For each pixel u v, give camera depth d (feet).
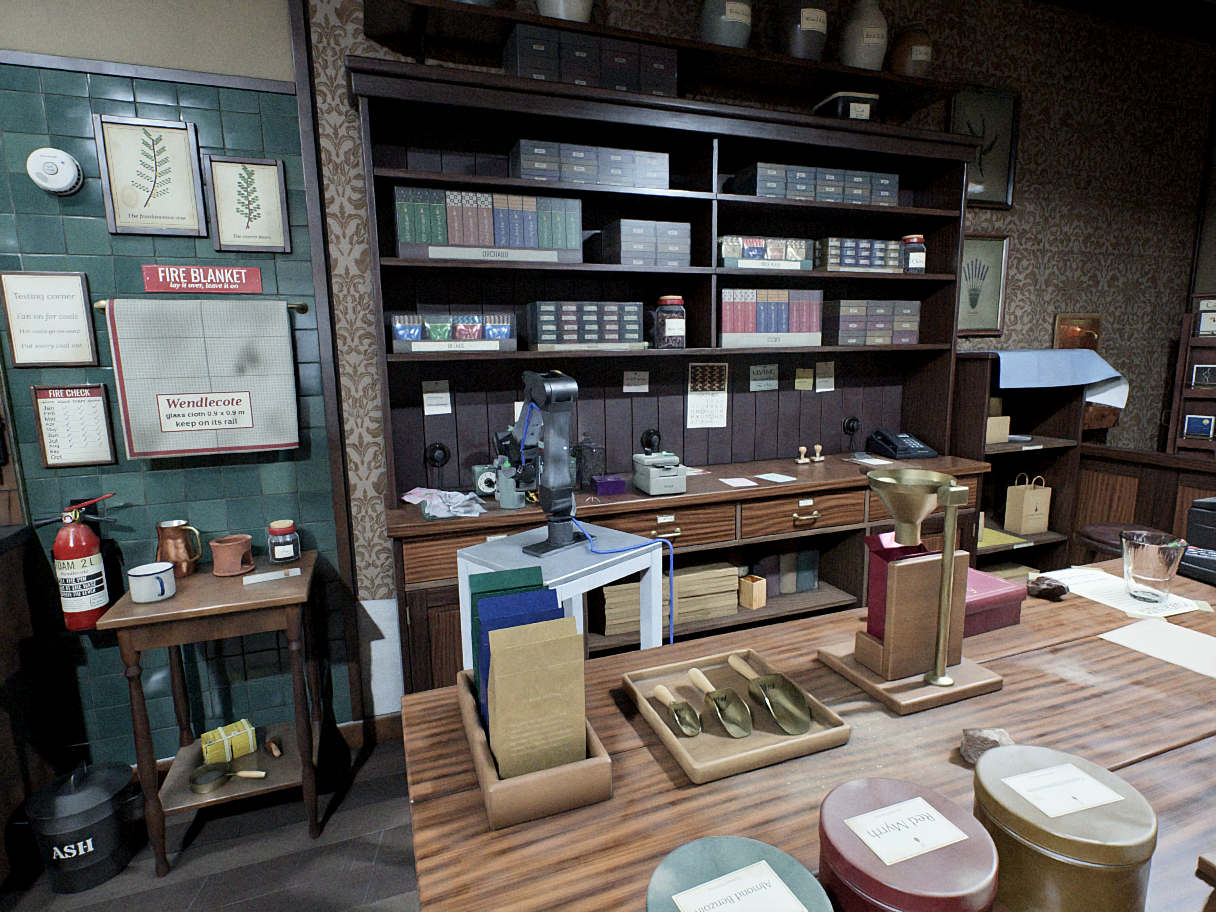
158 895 5.409
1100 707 2.590
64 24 5.585
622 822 2.008
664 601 7.213
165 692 6.618
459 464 7.252
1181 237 11.054
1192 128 10.744
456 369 7.086
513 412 7.378
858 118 7.570
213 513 6.528
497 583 2.561
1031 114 9.496
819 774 2.216
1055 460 9.335
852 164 8.446
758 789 2.146
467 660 5.181
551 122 6.686
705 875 1.466
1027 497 9.246
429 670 6.114
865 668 2.815
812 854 1.869
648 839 1.936
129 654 5.226
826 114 7.702
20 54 5.490
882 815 1.641
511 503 6.233
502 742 2.044
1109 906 1.561
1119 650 3.061
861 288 8.799
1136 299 10.891
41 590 6.120
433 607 6.074
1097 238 10.353
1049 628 3.308
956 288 8.347
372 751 7.307
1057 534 9.303
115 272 5.956
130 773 5.773
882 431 8.900
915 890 1.414
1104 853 1.536
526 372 5.013
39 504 6.015
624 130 6.971
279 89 6.174
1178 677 2.809
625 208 7.395
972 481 8.225
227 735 6.270
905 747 2.355
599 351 6.816
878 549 2.837
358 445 6.931
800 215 7.968
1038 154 9.631
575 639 2.087
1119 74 9.990
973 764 2.254
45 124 5.628
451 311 6.977
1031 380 8.345
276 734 6.648
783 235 8.258
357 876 5.567
